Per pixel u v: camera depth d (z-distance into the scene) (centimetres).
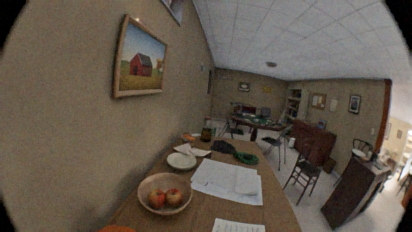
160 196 40.1
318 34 79.5
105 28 23.0
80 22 13.3
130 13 29.9
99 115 31.6
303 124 267.1
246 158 87.4
